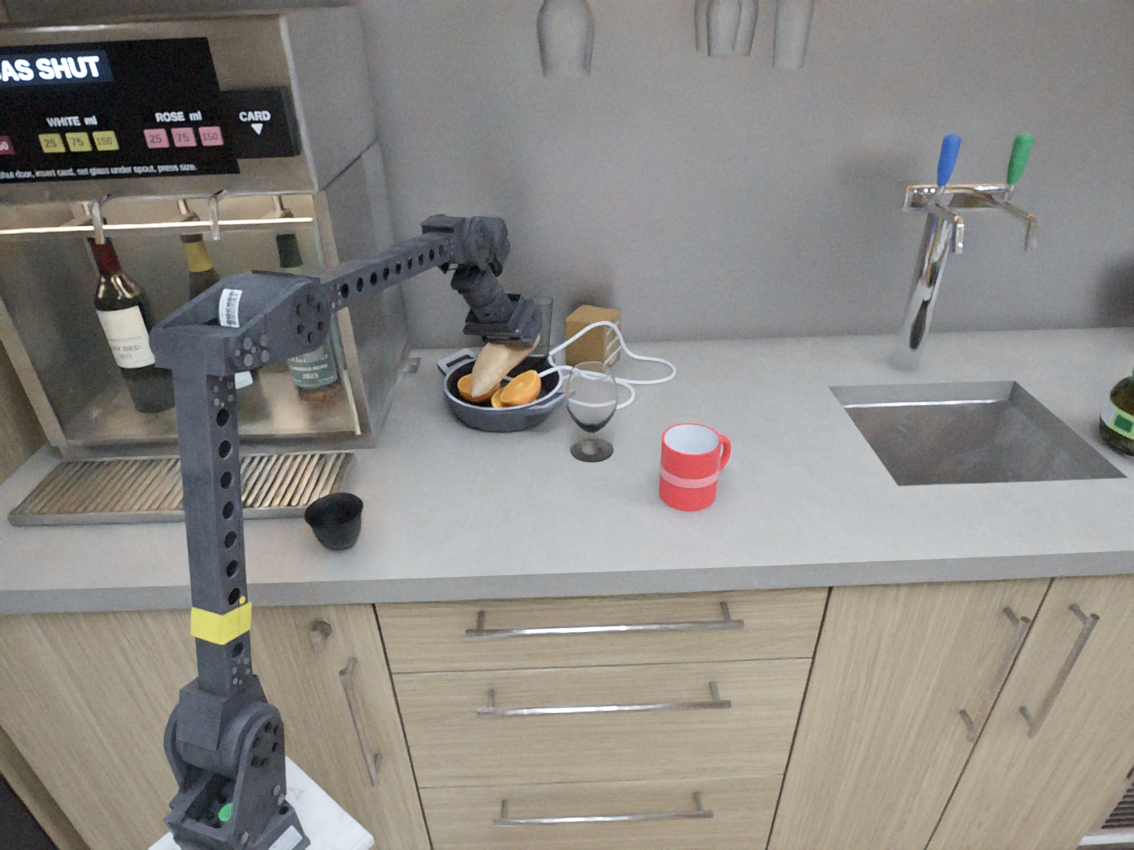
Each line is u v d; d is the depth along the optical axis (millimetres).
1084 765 1173
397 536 948
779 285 1385
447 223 931
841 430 1143
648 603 942
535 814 1200
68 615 928
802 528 942
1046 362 1327
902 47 1168
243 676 649
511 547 924
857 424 1309
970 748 1136
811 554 899
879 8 1137
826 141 1245
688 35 1152
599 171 1263
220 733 628
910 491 1003
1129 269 1384
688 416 1191
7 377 1153
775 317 1420
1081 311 1429
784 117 1222
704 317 1416
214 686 634
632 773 1144
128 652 967
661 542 925
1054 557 891
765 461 1075
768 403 1221
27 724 1045
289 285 613
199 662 632
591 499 1006
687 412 1202
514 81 1182
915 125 1234
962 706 1077
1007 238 1345
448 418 1204
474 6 1123
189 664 983
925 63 1182
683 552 908
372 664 991
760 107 1213
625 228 1318
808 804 1207
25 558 925
